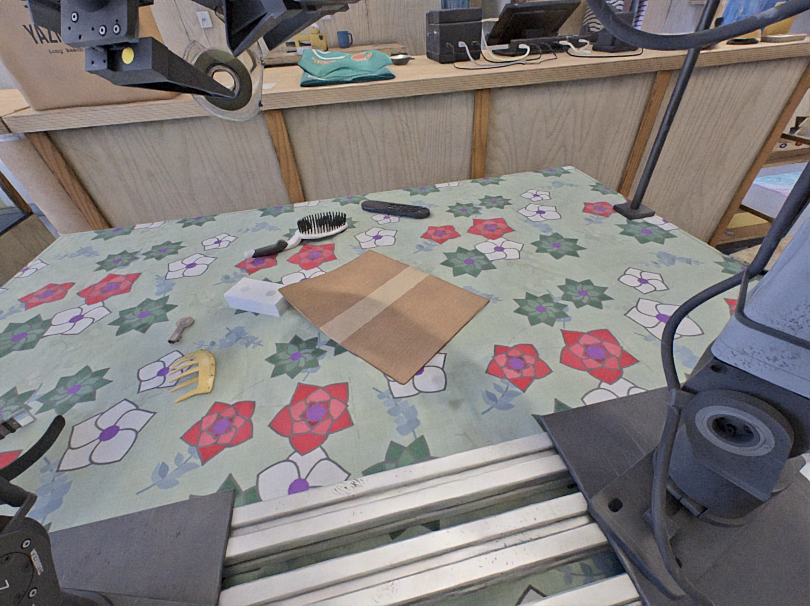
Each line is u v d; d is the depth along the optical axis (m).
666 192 1.385
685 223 1.509
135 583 0.270
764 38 1.160
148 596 0.263
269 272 0.676
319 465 0.381
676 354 0.472
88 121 0.867
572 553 0.276
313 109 0.963
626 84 1.093
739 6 2.357
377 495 0.322
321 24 2.460
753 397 0.207
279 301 0.565
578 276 0.615
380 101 0.984
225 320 0.574
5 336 0.571
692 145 1.276
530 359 0.478
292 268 0.682
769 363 0.196
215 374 0.487
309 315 0.552
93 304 0.626
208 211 1.076
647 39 0.203
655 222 0.746
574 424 0.351
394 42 2.608
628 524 0.274
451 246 0.714
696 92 1.155
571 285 0.597
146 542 0.291
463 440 0.394
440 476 0.330
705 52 1.064
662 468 0.231
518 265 0.651
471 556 0.283
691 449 0.263
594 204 0.826
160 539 0.292
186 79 0.320
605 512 0.281
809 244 0.166
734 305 0.539
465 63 1.165
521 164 1.187
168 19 2.291
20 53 0.800
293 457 0.389
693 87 1.142
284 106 0.930
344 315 0.559
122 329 0.570
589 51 1.201
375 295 0.596
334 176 1.087
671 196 1.402
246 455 0.394
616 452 0.328
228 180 1.033
